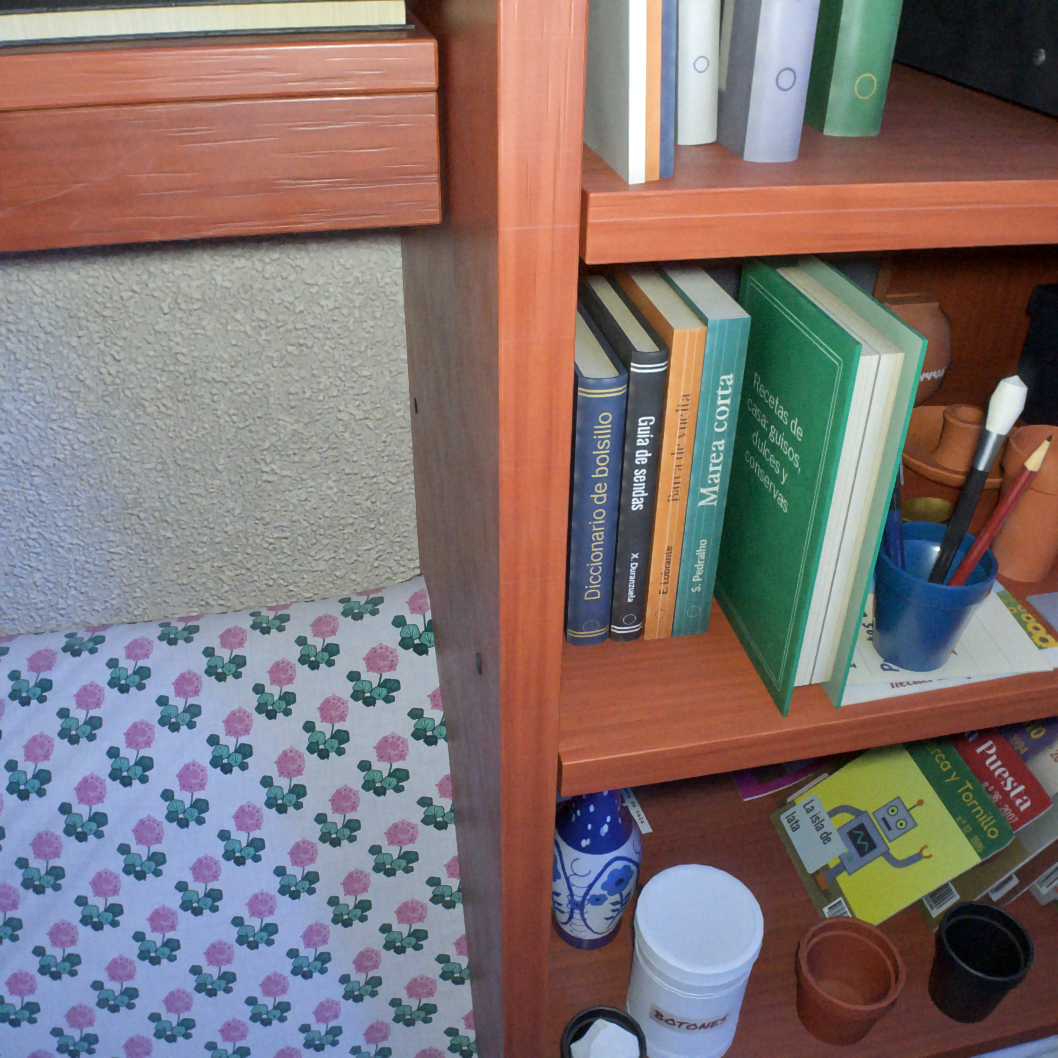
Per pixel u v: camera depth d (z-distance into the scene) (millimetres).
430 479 686
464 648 576
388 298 760
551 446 376
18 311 706
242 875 774
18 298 701
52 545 817
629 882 785
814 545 451
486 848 574
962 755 877
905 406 416
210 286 726
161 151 404
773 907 877
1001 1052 907
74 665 780
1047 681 533
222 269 721
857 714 512
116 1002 766
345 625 822
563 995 806
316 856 787
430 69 403
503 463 376
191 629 813
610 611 552
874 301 432
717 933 703
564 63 301
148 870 757
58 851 742
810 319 429
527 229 328
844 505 451
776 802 971
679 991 698
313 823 782
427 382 633
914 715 518
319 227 435
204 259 715
